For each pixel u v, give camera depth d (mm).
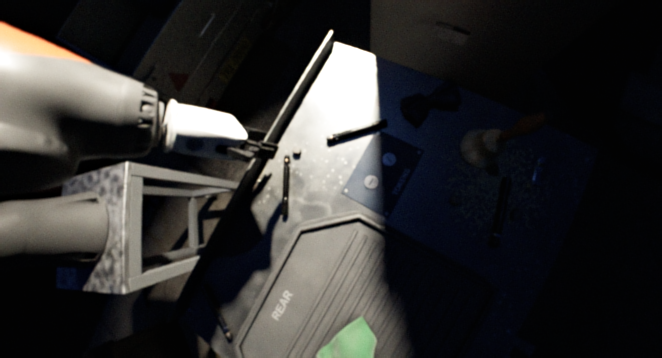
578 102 971
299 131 458
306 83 461
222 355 411
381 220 391
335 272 388
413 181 390
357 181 411
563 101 994
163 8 1346
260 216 445
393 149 407
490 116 378
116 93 187
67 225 434
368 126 413
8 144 120
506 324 316
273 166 458
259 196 453
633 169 865
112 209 519
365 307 364
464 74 554
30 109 132
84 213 474
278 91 1381
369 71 447
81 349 1418
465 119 388
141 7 1412
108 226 513
